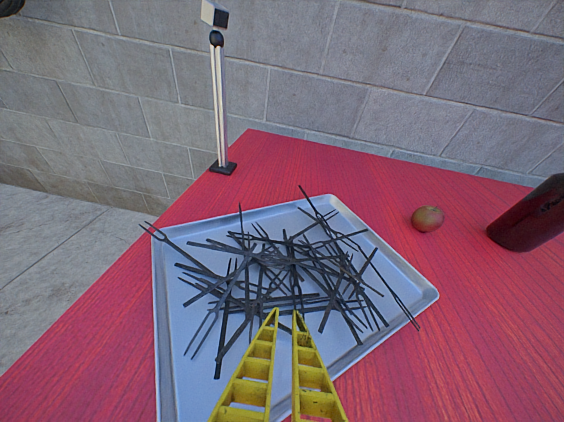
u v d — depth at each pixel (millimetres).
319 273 305
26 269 982
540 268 409
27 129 1061
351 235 375
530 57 599
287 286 291
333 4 589
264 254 291
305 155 682
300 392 113
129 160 1095
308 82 728
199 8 640
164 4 646
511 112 697
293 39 655
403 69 663
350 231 407
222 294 260
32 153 1171
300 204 435
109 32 720
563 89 635
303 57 682
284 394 199
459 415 208
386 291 310
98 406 175
